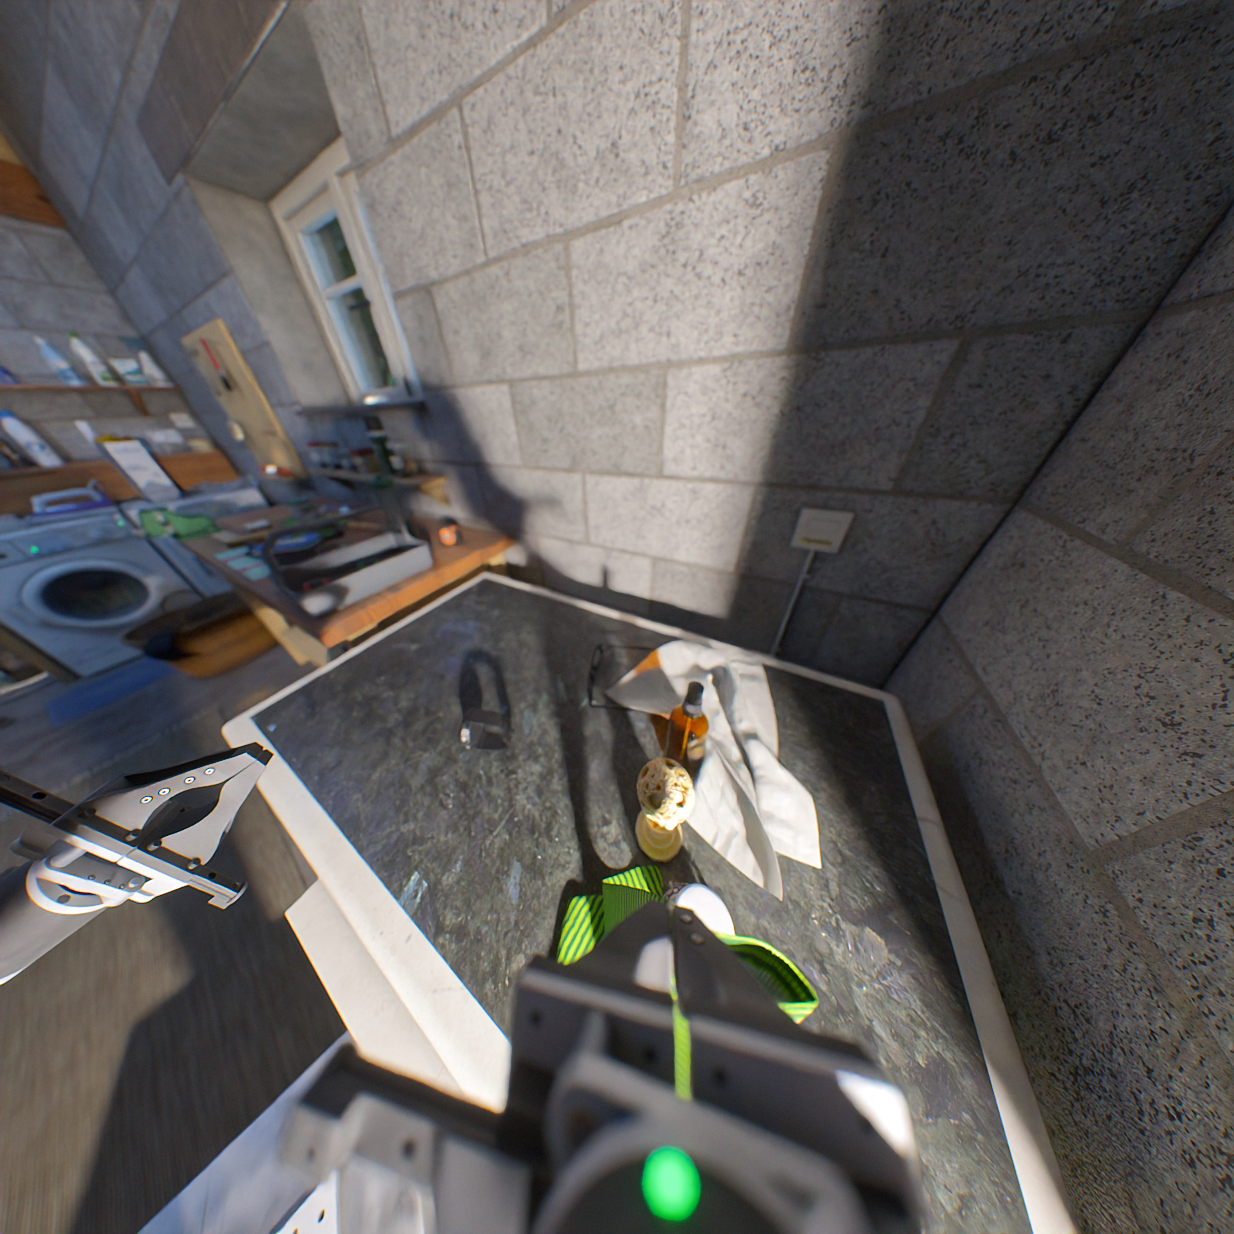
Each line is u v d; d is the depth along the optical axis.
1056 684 0.344
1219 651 0.236
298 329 1.360
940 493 0.504
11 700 1.667
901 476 0.517
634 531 0.838
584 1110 0.056
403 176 0.679
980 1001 0.245
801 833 0.333
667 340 0.585
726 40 0.395
